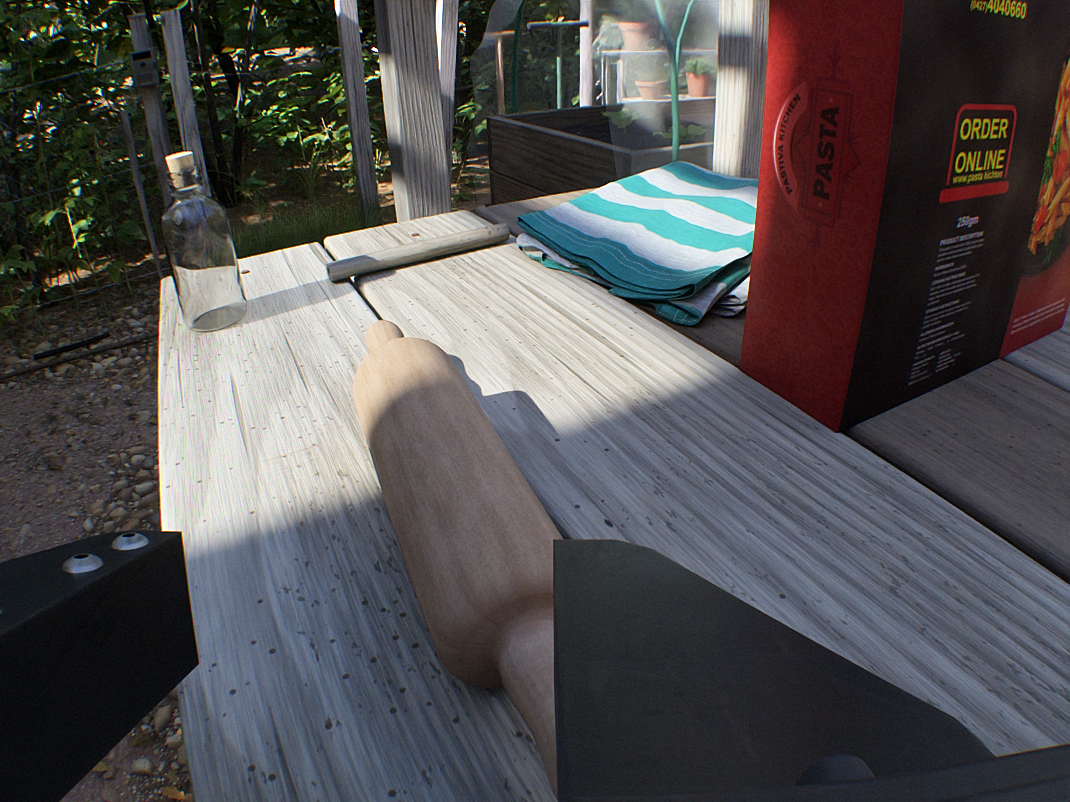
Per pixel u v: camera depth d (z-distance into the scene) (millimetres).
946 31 191
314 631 185
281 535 222
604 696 58
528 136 1153
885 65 192
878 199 212
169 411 296
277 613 191
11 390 1938
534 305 380
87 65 2467
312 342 352
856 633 175
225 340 361
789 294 264
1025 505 213
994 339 295
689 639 69
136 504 1427
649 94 3001
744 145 802
